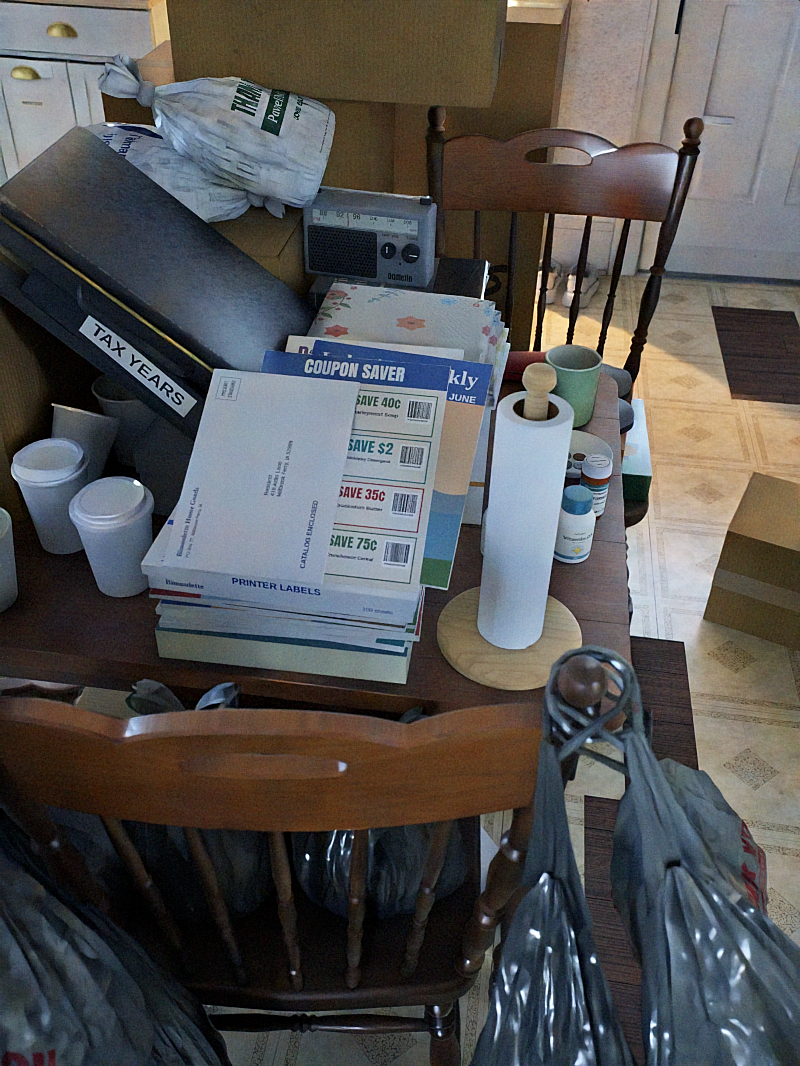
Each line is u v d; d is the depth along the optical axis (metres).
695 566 2.395
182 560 1.018
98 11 3.188
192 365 1.116
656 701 2.052
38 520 1.195
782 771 1.914
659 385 3.089
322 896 1.102
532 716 0.747
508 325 2.048
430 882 0.925
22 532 1.260
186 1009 0.965
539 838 0.771
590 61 3.346
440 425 1.072
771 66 3.280
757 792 1.874
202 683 1.086
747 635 2.209
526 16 1.925
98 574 1.148
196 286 1.167
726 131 3.415
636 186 1.878
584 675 0.710
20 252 1.060
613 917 1.669
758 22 3.212
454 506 1.032
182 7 1.535
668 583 2.344
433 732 0.735
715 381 3.113
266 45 1.548
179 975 1.103
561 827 0.745
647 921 0.780
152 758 0.747
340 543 1.020
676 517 2.550
